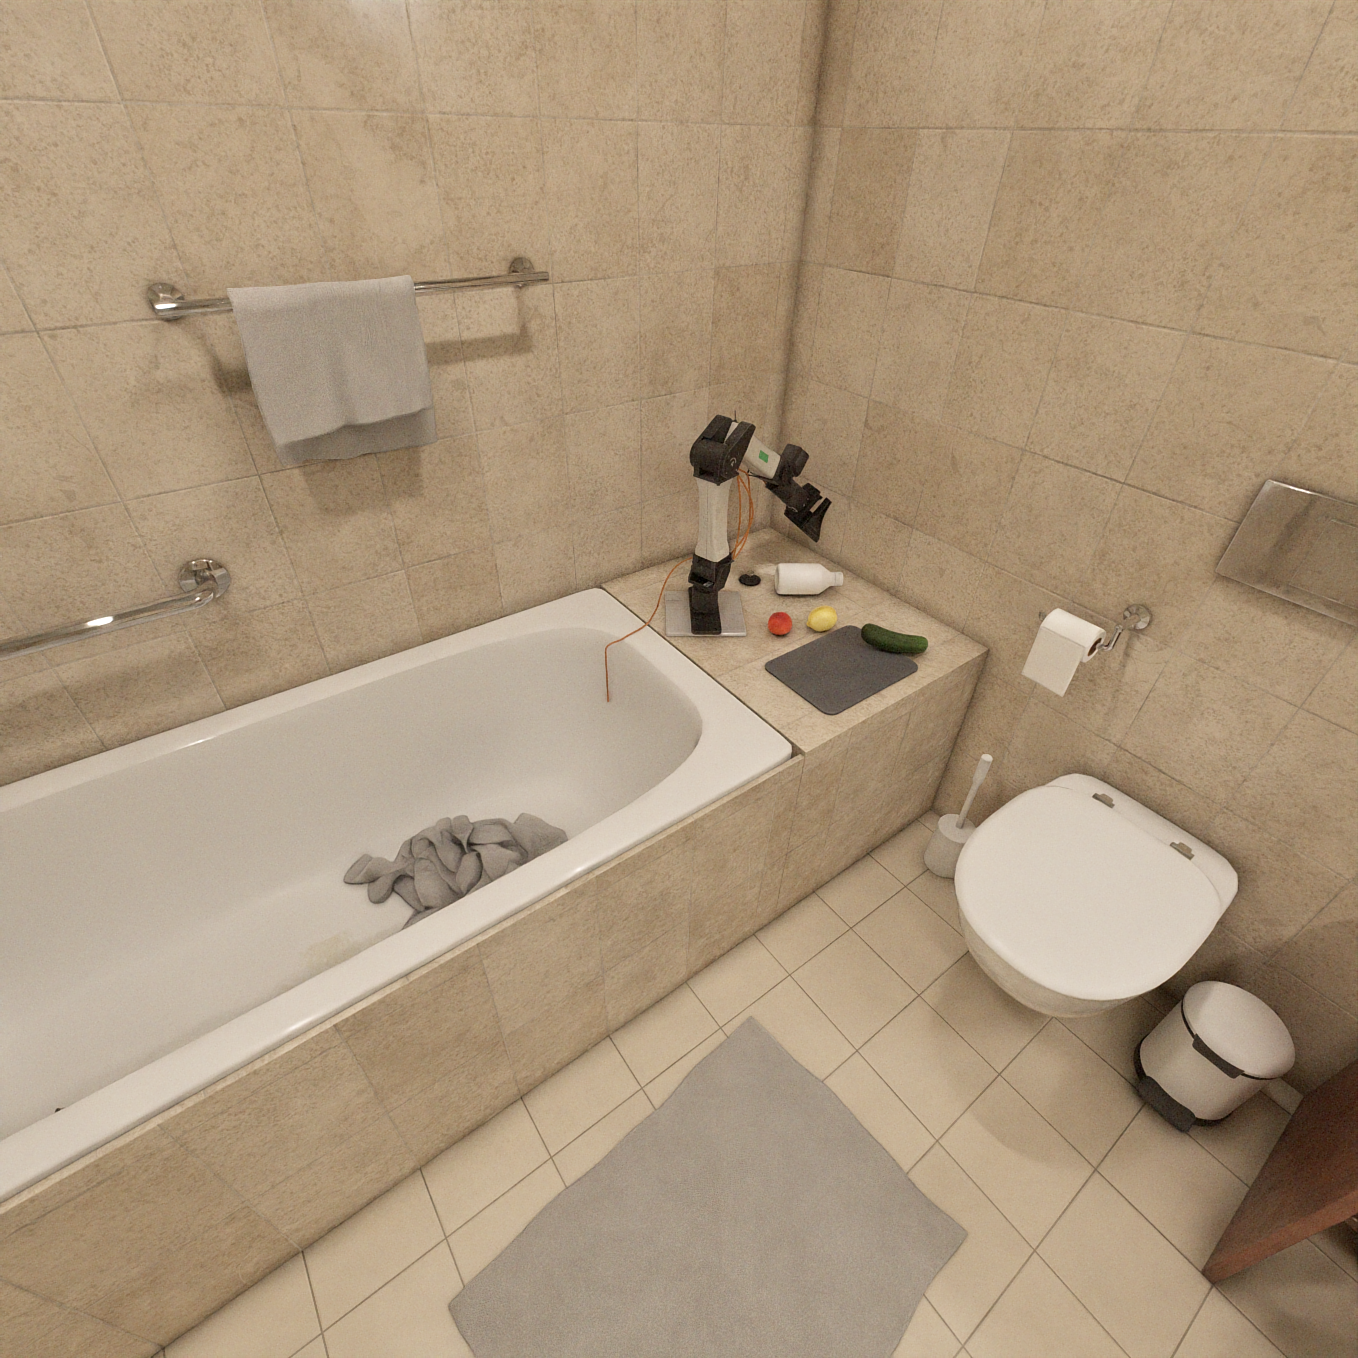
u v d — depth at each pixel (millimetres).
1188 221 1049
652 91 1267
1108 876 1226
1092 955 1107
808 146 1511
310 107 1005
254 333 1031
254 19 928
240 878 1482
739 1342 1075
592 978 1270
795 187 1543
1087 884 1212
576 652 1671
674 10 1221
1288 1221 1008
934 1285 1136
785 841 1468
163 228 978
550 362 1413
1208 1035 1231
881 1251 1167
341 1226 1182
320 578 1360
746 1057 1408
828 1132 1305
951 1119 1330
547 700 1731
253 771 1401
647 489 1729
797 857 1551
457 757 1682
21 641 1058
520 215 1242
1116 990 1069
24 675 1151
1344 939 1219
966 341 1391
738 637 1613
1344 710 1105
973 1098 1360
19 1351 874
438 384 1306
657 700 1540
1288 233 967
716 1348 1070
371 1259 1148
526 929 1064
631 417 1595
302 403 1114
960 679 1586
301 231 1071
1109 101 1075
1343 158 902
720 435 1462
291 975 1400
